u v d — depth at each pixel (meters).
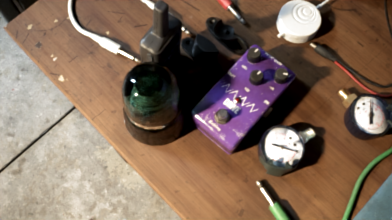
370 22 0.580
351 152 0.516
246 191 0.500
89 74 0.553
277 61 0.516
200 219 0.489
